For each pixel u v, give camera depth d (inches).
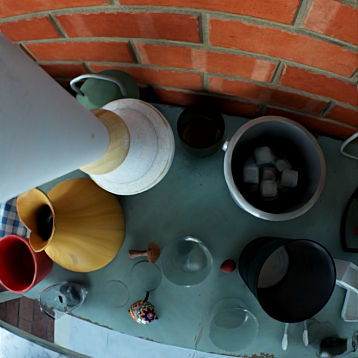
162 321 19.00
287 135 16.40
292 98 16.58
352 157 19.49
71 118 4.69
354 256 18.35
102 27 13.13
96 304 19.63
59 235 14.10
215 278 19.23
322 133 20.64
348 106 15.31
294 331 17.86
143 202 20.65
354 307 17.44
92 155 6.68
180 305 19.10
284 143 17.51
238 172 20.08
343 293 17.93
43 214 18.20
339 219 19.00
